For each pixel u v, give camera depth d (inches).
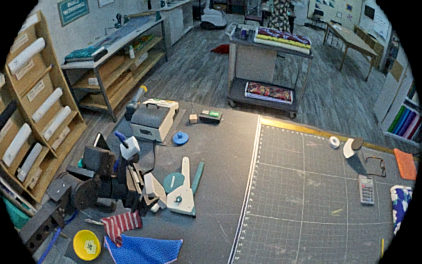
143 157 32.61
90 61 68.32
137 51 102.98
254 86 92.12
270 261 20.59
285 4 104.16
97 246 21.15
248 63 96.65
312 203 25.82
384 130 81.13
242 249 22.17
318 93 106.13
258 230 23.89
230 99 91.90
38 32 48.43
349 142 32.00
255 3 195.70
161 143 34.39
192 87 108.66
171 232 24.02
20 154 55.49
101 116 94.94
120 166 15.17
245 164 31.39
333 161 30.76
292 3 203.02
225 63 127.77
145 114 33.51
